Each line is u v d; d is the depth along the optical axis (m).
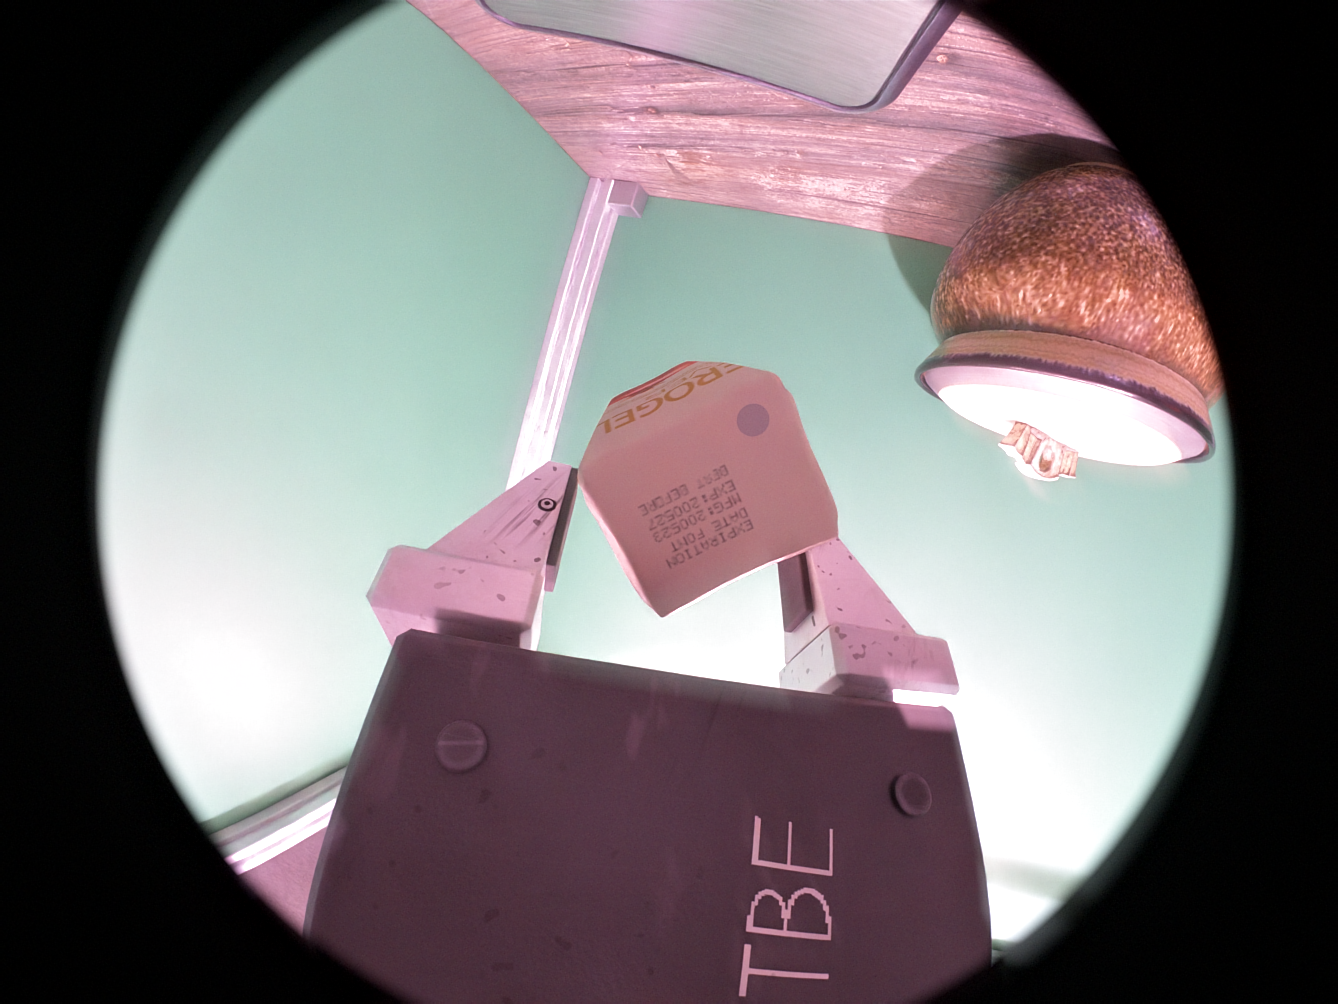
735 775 0.063
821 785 0.064
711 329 0.665
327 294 0.410
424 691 0.061
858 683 0.085
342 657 0.556
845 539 0.616
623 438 0.087
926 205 0.489
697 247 0.666
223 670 0.418
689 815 0.059
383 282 0.457
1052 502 0.531
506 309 0.624
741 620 0.667
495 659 0.065
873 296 0.591
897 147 0.411
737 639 0.670
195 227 0.290
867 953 0.052
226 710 0.429
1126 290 0.260
